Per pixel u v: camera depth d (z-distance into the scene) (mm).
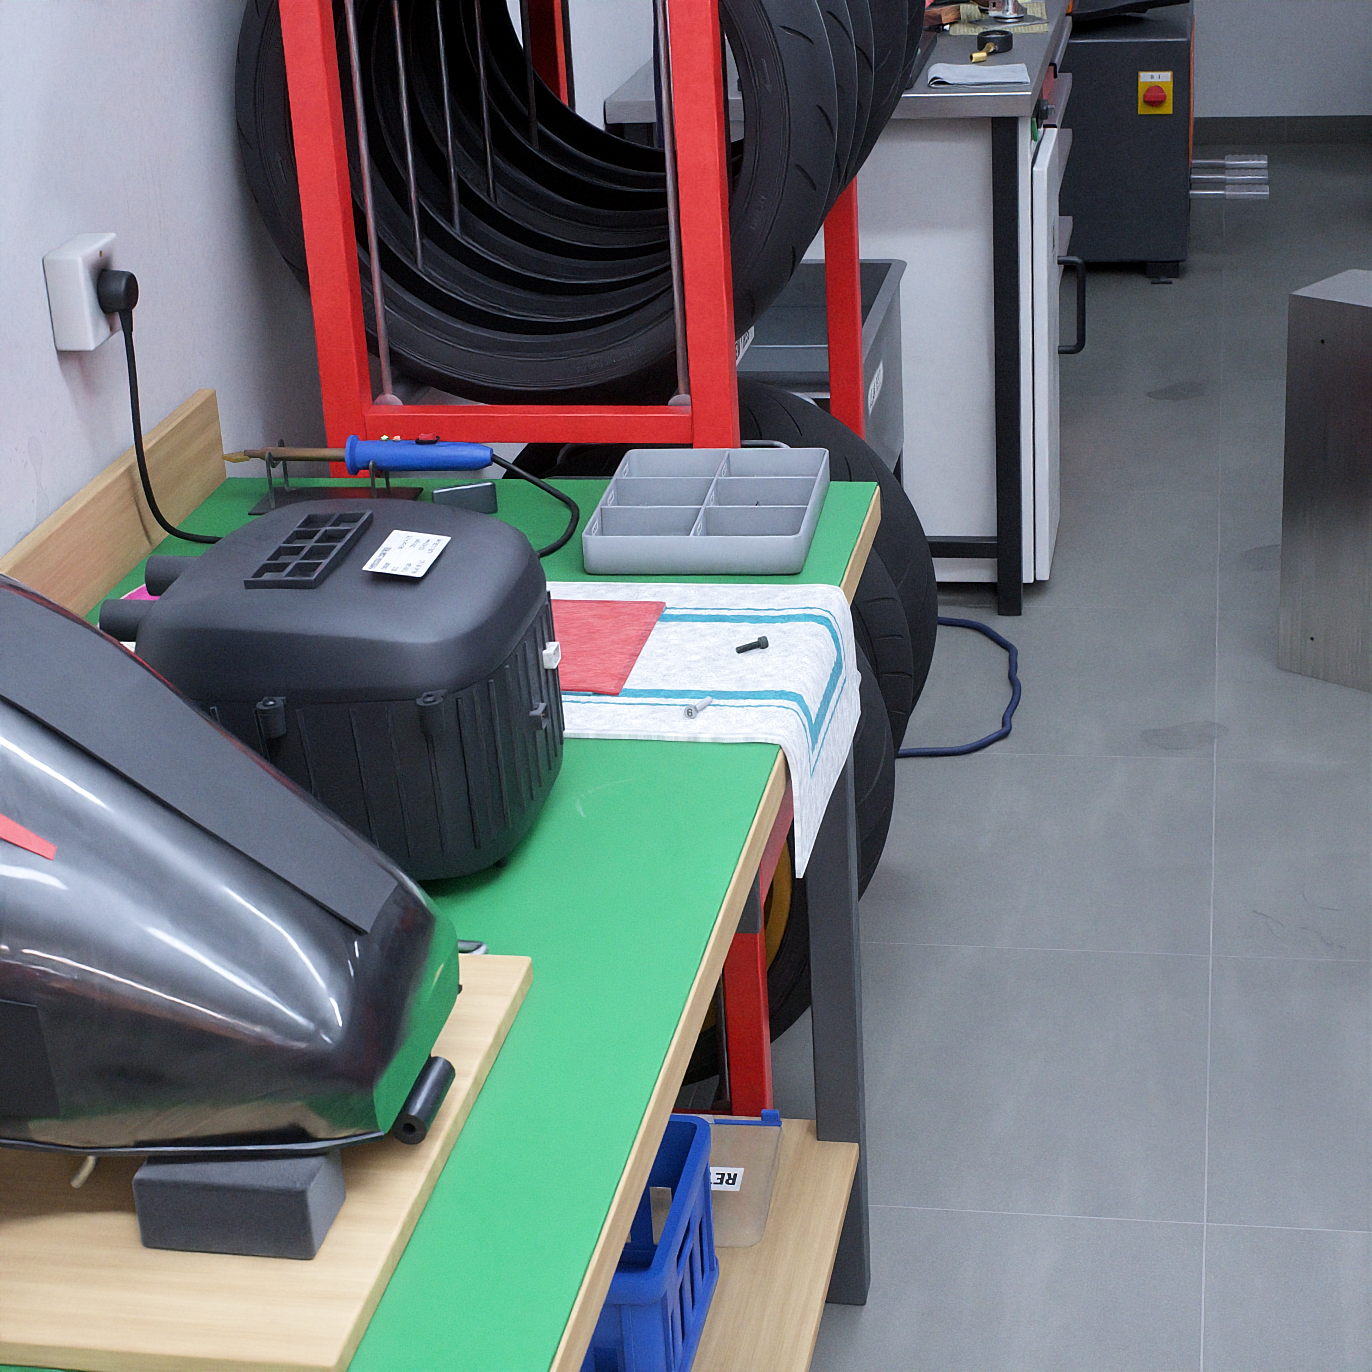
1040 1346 2725
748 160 2567
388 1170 1454
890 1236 2917
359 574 1790
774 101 2528
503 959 1665
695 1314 2433
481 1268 1397
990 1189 2989
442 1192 1464
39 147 2266
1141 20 6485
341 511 1871
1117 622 4498
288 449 2527
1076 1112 3124
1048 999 3366
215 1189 1371
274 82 2611
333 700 1717
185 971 1350
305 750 1733
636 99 4309
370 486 2583
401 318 2680
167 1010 1344
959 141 4324
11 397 2226
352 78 2570
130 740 1398
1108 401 5620
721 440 2604
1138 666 4321
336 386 2655
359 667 1708
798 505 2439
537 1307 1363
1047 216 4362
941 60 4481
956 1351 2726
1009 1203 2962
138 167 2476
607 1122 1520
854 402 3518
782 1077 3231
